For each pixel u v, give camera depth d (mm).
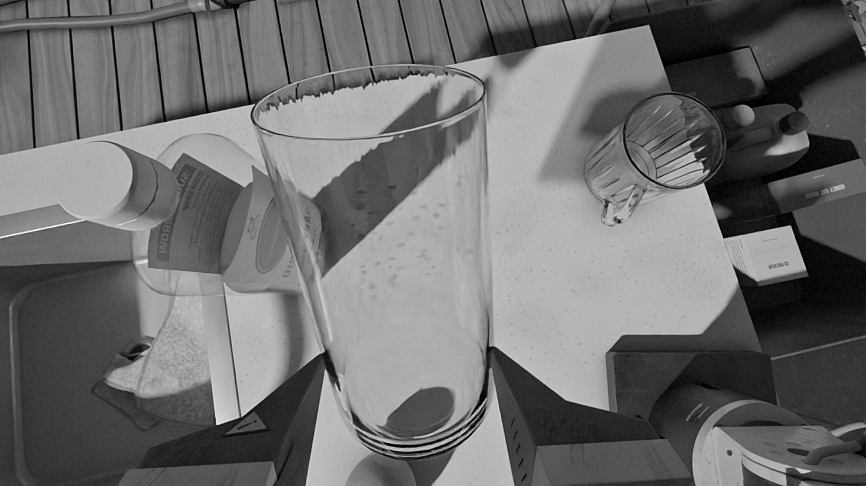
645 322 365
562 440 111
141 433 490
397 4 1408
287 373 356
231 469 101
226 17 1397
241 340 361
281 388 138
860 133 784
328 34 1387
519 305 367
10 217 378
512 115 399
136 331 511
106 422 492
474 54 1377
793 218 951
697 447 274
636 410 337
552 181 387
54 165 388
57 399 497
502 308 367
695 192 386
